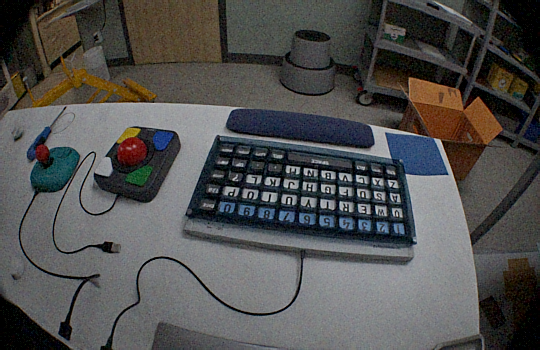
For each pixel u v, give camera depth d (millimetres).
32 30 1790
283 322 293
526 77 1469
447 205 403
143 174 384
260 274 333
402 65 1914
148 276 321
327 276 332
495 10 917
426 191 422
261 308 304
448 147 1185
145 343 261
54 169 395
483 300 706
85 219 367
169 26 1923
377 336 276
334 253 341
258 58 2122
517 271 775
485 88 1412
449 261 336
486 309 681
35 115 572
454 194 419
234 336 280
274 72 2081
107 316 275
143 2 1724
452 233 367
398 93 1647
